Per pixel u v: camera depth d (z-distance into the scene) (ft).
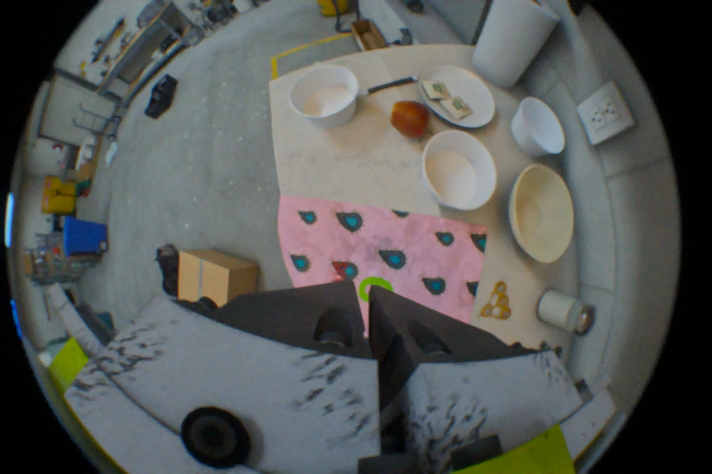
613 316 0.423
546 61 0.556
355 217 1.097
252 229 4.440
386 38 3.420
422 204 1.046
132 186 5.597
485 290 0.979
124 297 5.710
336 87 1.108
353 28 3.655
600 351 0.465
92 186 7.261
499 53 0.685
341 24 4.228
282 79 1.201
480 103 0.959
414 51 1.053
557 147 0.758
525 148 0.903
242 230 4.485
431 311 0.218
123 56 3.219
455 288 1.007
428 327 0.168
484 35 0.680
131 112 6.245
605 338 0.452
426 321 0.183
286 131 1.178
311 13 4.421
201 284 3.544
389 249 1.067
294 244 1.149
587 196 0.677
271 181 4.385
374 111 1.093
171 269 4.246
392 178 1.073
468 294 0.991
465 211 1.009
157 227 5.113
